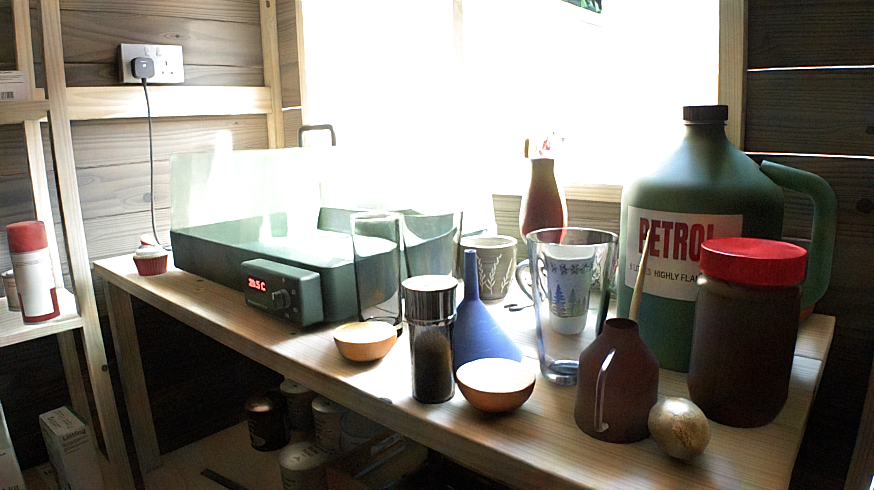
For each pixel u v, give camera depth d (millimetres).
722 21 698
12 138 1043
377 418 526
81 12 1108
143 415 1245
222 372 1486
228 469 1282
